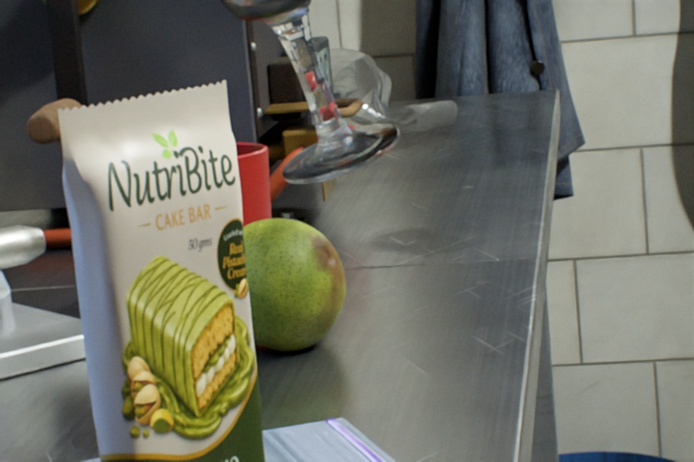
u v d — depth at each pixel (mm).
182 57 1472
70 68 1433
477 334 1102
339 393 1000
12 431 983
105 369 673
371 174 1744
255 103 1482
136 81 1480
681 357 2712
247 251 1078
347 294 1241
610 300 2709
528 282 1229
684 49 2634
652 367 2719
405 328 1132
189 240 686
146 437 677
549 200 1602
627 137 2665
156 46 1473
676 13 2627
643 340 2713
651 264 2693
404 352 1075
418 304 1193
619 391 2731
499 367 1024
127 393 672
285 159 1468
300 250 1078
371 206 1571
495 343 1077
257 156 1184
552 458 2319
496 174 1680
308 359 1078
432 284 1248
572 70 2657
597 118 2665
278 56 1614
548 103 2154
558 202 2692
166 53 1473
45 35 1482
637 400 2730
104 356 672
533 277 1243
